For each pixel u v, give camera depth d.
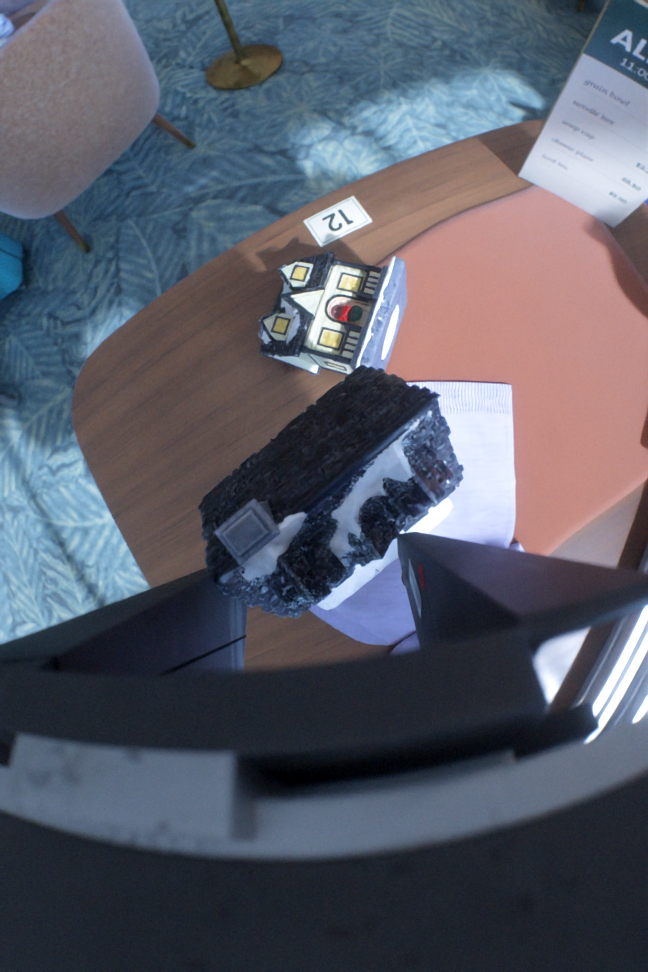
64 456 1.134
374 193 0.284
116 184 1.030
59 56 0.386
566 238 0.270
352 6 0.860
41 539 1.176
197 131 0.986
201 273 0.305
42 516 1.166
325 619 0.320
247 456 0.316
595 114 0.159
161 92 0.976
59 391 1.116
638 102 0.128
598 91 0.139
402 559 0.123
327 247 0.294
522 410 0.291
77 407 0.328
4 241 0.928
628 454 0.283
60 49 0.372
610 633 0.297
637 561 0.291
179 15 0.917
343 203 0.287
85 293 1.077
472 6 0.804
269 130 0.967
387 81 0.906
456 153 0.272
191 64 0.952
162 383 0.318
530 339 0.284
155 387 0.319
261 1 0.884
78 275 1.074
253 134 0.973
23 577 1.203
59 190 0.735
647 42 0.082
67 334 1.096
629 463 0.284
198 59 0.947
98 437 0.329
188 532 0.328
